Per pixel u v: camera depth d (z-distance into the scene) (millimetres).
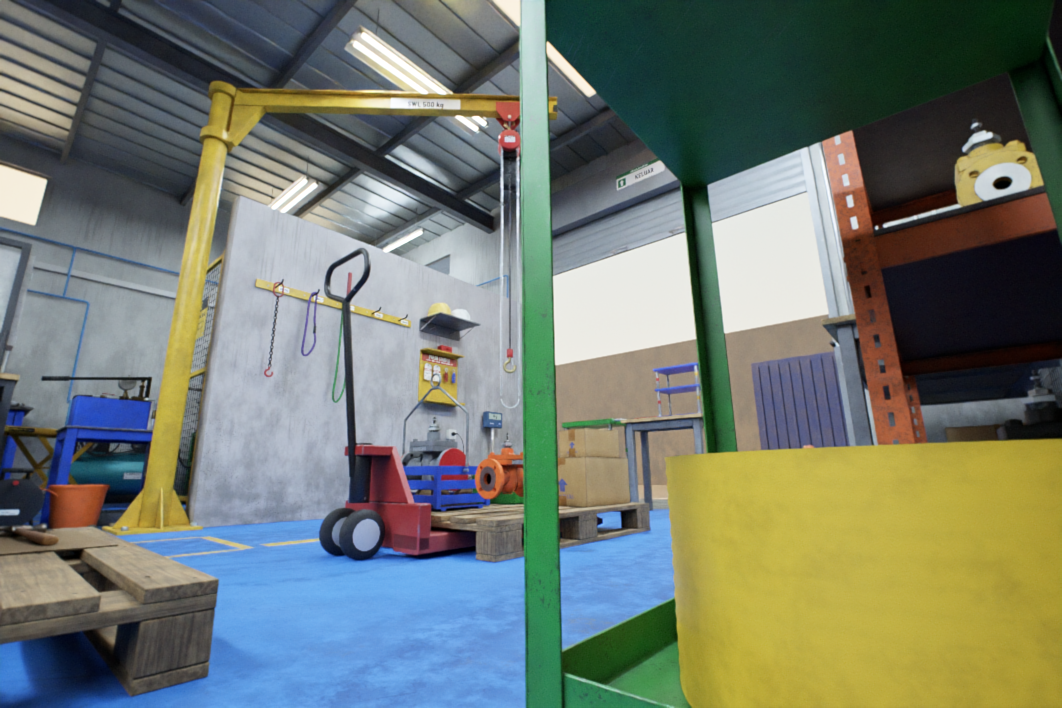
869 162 1403
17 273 2915
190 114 4448
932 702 232
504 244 5907
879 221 1669
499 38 3719
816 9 473
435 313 4203
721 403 700
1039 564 226
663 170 4366
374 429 3821
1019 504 233
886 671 244
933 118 1222
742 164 718
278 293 3412
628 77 558
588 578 1426
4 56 3754
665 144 674
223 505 2938
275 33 3639
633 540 2211
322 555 1863
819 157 3696
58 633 616
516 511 2116
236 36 3655
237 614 1069
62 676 725
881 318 692
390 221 6429
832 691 258
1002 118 1219
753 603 301
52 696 658
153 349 5288
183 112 4421
